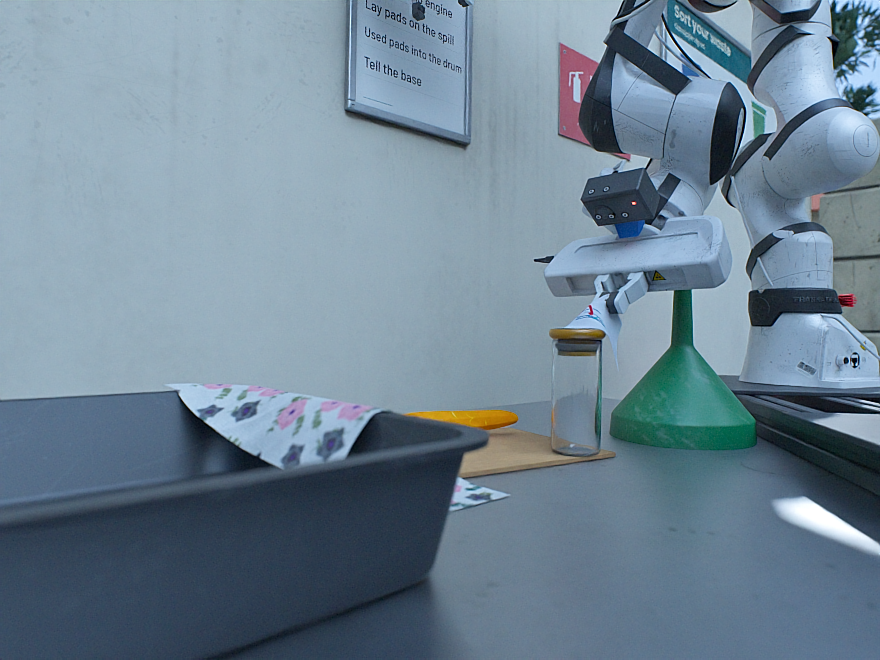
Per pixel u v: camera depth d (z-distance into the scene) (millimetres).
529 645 228
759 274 897
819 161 806
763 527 369
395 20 871
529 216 1080
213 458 468
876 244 1925
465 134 962
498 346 1029
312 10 788
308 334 789
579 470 521
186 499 182
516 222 1057
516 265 1058
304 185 784
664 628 242
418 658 218
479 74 994
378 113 847
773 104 873
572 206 1164
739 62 1666
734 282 1658
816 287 851
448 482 277
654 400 653
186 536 194
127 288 644
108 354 632
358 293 841
